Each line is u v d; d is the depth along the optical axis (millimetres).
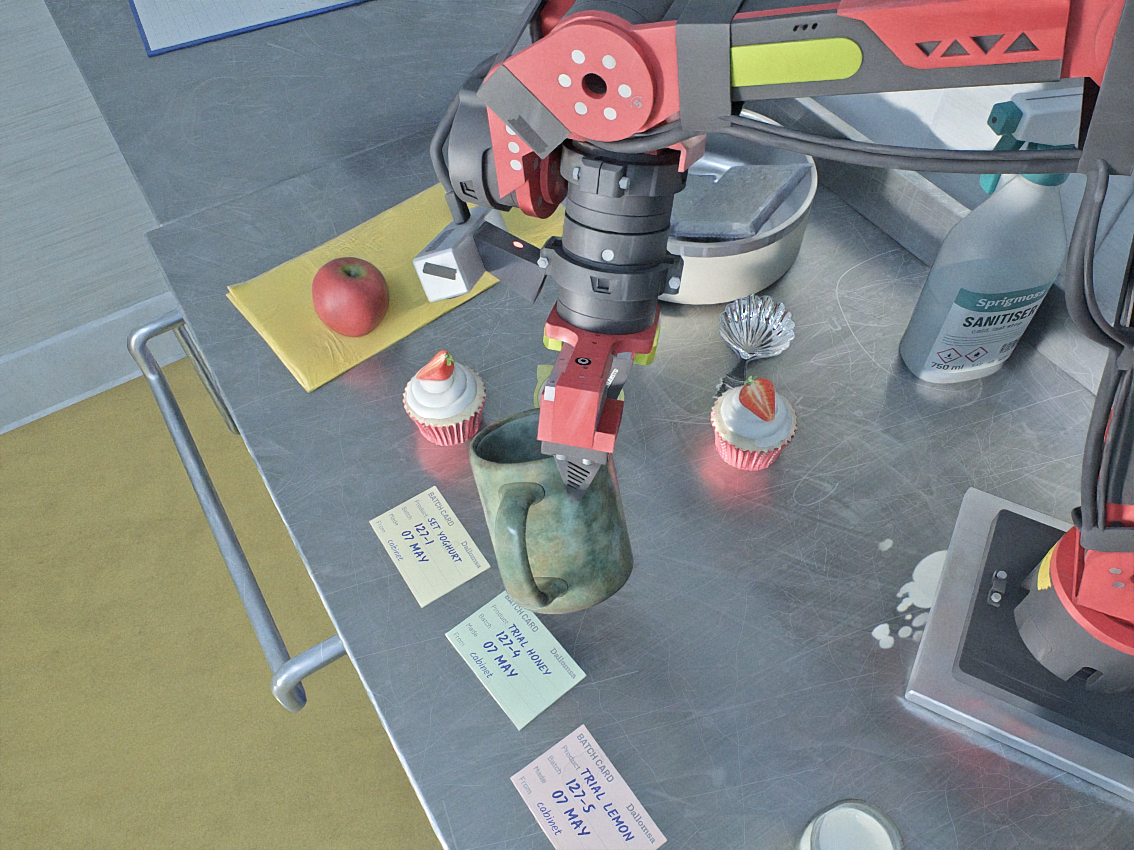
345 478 711
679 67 348
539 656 614
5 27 1400
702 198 831
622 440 728
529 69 377
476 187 450
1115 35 279
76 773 1447
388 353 793
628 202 425
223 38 1192
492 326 810
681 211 837
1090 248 319
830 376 764
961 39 300
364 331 782
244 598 749
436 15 1217
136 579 1663
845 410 741
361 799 1412
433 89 1106
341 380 774
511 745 579
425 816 1395
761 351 780
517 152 416
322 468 717
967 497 670
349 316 759
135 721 1498
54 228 1667
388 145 983
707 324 805
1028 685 565
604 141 391
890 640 616
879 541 665
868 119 926
